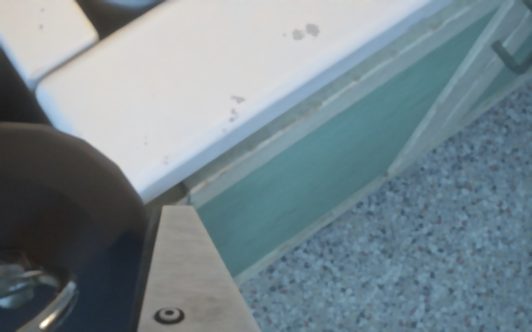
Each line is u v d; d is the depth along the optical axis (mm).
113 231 144
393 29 458
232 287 121
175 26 435
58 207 142
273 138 594
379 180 1174
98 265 145
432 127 1041
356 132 805
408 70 717
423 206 1311
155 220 139
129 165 416
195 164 440
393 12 448
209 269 125
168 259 127
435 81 839
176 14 437
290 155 709
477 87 998
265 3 442
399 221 1302
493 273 1293
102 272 146
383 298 1271
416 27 622
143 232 146
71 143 141
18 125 142
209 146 429
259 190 751
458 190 1321
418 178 1321
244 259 1045
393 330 1260
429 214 1308
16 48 426
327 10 444
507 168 1336
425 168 1326
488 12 682
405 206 1309
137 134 420
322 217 1155
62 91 422
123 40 431
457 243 1300
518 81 1228
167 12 437
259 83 431
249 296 1257
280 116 597
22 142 139
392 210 1306
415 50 633
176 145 420
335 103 617
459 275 1288
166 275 123
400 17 451
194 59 432
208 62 432
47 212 142
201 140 424
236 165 589
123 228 145
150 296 118
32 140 139
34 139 139
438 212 1310
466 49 800
